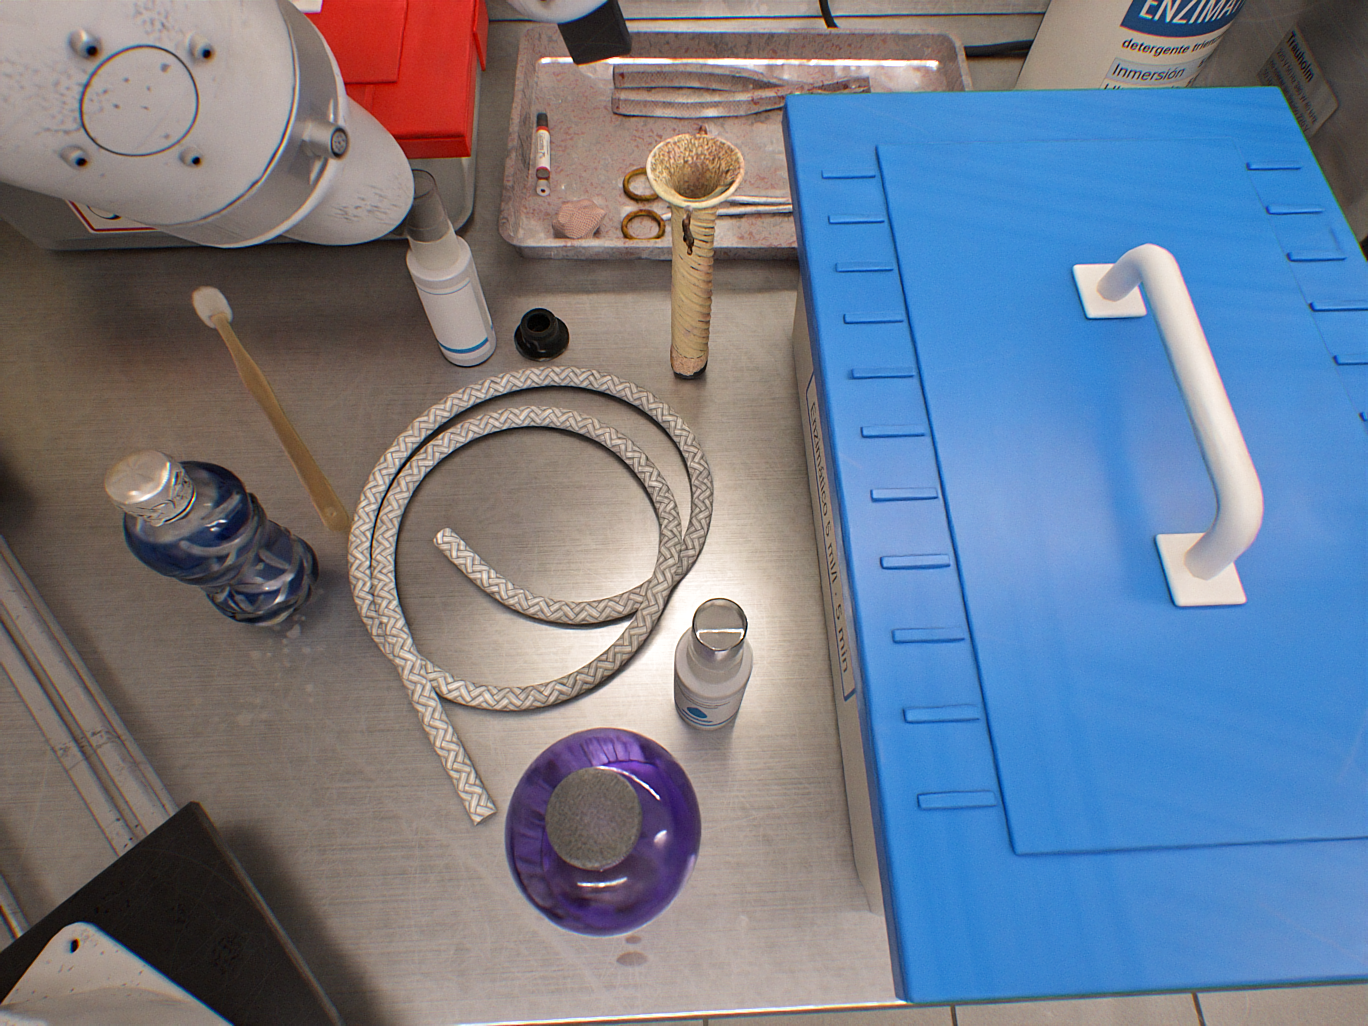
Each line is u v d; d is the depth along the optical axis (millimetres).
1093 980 215
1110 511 270
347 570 397
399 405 437
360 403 437
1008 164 335
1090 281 306
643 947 331
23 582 384
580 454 426
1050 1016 1101
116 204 208
